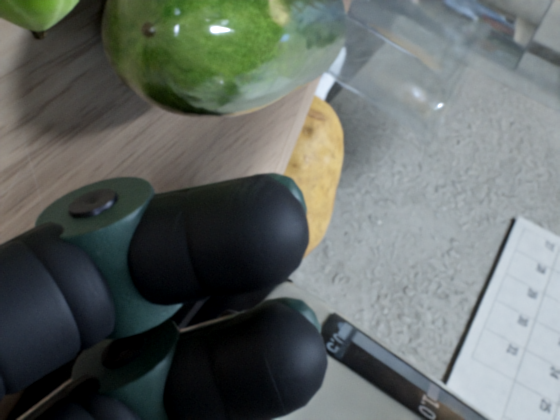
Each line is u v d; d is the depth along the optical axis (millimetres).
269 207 89
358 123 845
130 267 90
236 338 93
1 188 157
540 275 743
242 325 94
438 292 697
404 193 782
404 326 658
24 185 164
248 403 92
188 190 92
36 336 86
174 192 92
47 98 156
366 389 255
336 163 503
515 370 650
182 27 135
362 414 248
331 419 243
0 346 84
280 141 349
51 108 159
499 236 775
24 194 166
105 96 177
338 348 263
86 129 177
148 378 92
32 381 89
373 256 707
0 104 142
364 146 819
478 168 847
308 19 170
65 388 94
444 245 744
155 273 90
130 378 92
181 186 257
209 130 254
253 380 91
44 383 221
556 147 919
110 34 140
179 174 249
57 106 161
